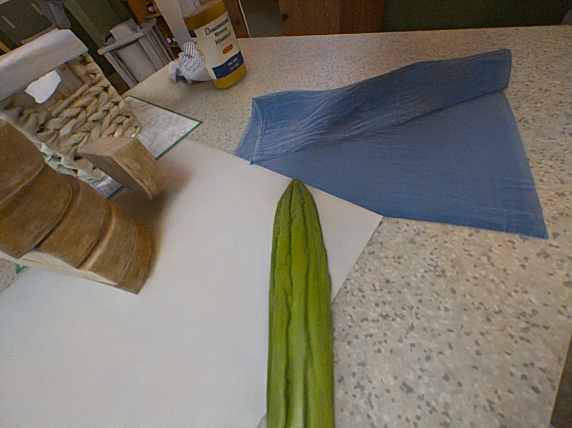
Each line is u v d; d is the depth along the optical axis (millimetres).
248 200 202
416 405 100
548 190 137
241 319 144
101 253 143
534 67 200
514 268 119
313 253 118
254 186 210
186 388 130
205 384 128
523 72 200
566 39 209
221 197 215
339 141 212
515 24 1062
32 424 143
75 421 137
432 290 124
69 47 258
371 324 122
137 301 175
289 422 83
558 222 125
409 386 104
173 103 401
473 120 182
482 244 130
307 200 146
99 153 178
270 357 103
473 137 173
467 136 175
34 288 218
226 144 271
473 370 101
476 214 139
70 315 186
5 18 3614
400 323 119
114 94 317
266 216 186
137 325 163
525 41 224
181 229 207
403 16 1309
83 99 278
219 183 228
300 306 102
